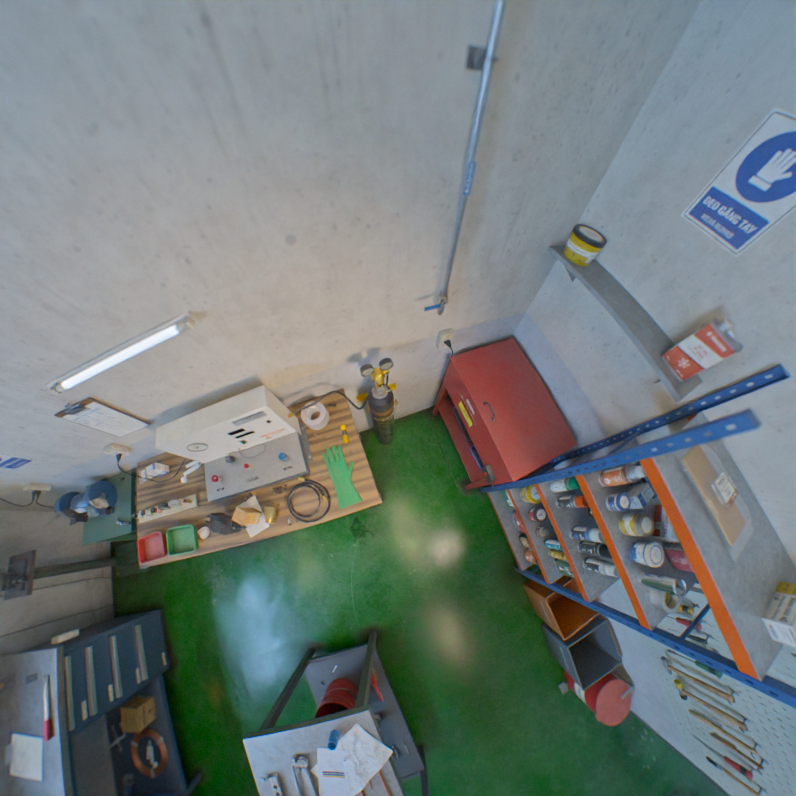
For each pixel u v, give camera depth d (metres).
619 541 0.673
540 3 0.213
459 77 0.316
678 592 0.463
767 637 0.268
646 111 0.387
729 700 0.406
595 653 1.129
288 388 1.151
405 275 0.809
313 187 0.452
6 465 0.615
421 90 0.328
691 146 0.346
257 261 0.559
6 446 0.552
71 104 0.160
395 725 1.020
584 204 0.696
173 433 0.809
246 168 0.361
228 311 0.650
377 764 0.567
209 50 0.189
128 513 1.041
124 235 0.343
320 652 1.356
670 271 0.536
